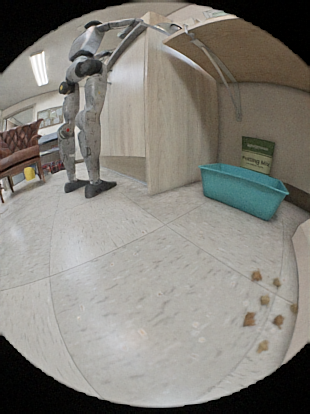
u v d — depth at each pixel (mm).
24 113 1174
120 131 512
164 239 255
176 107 376
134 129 411
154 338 81
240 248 210
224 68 252
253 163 466
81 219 322
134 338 79
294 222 246
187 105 403
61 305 96
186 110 412
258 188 267
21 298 59
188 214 343
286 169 368
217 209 364
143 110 331
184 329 91
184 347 66
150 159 406
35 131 863
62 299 106
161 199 438
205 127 532
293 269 111
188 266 189
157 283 162
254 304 95
